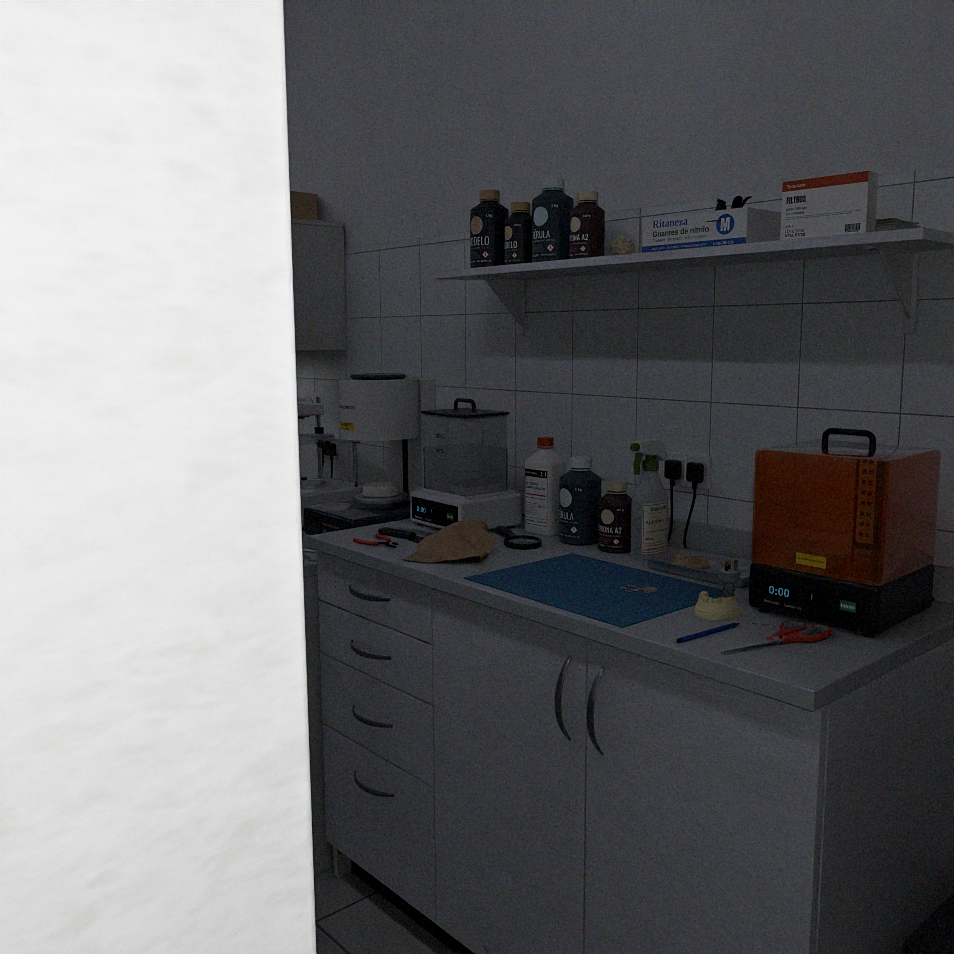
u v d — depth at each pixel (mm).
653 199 1996
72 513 128
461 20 2398
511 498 2185
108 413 130
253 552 147
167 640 139
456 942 2001
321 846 2298
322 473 2823
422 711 1900
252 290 143
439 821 1894
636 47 1990
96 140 125
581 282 2166
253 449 146
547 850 1651
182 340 136
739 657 1317
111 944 138
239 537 146
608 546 1947
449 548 1890
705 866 1384
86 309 126
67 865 133
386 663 1984
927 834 1502
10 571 123
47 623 127
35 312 122
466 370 2512
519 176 2296
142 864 140
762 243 1573
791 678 1236
